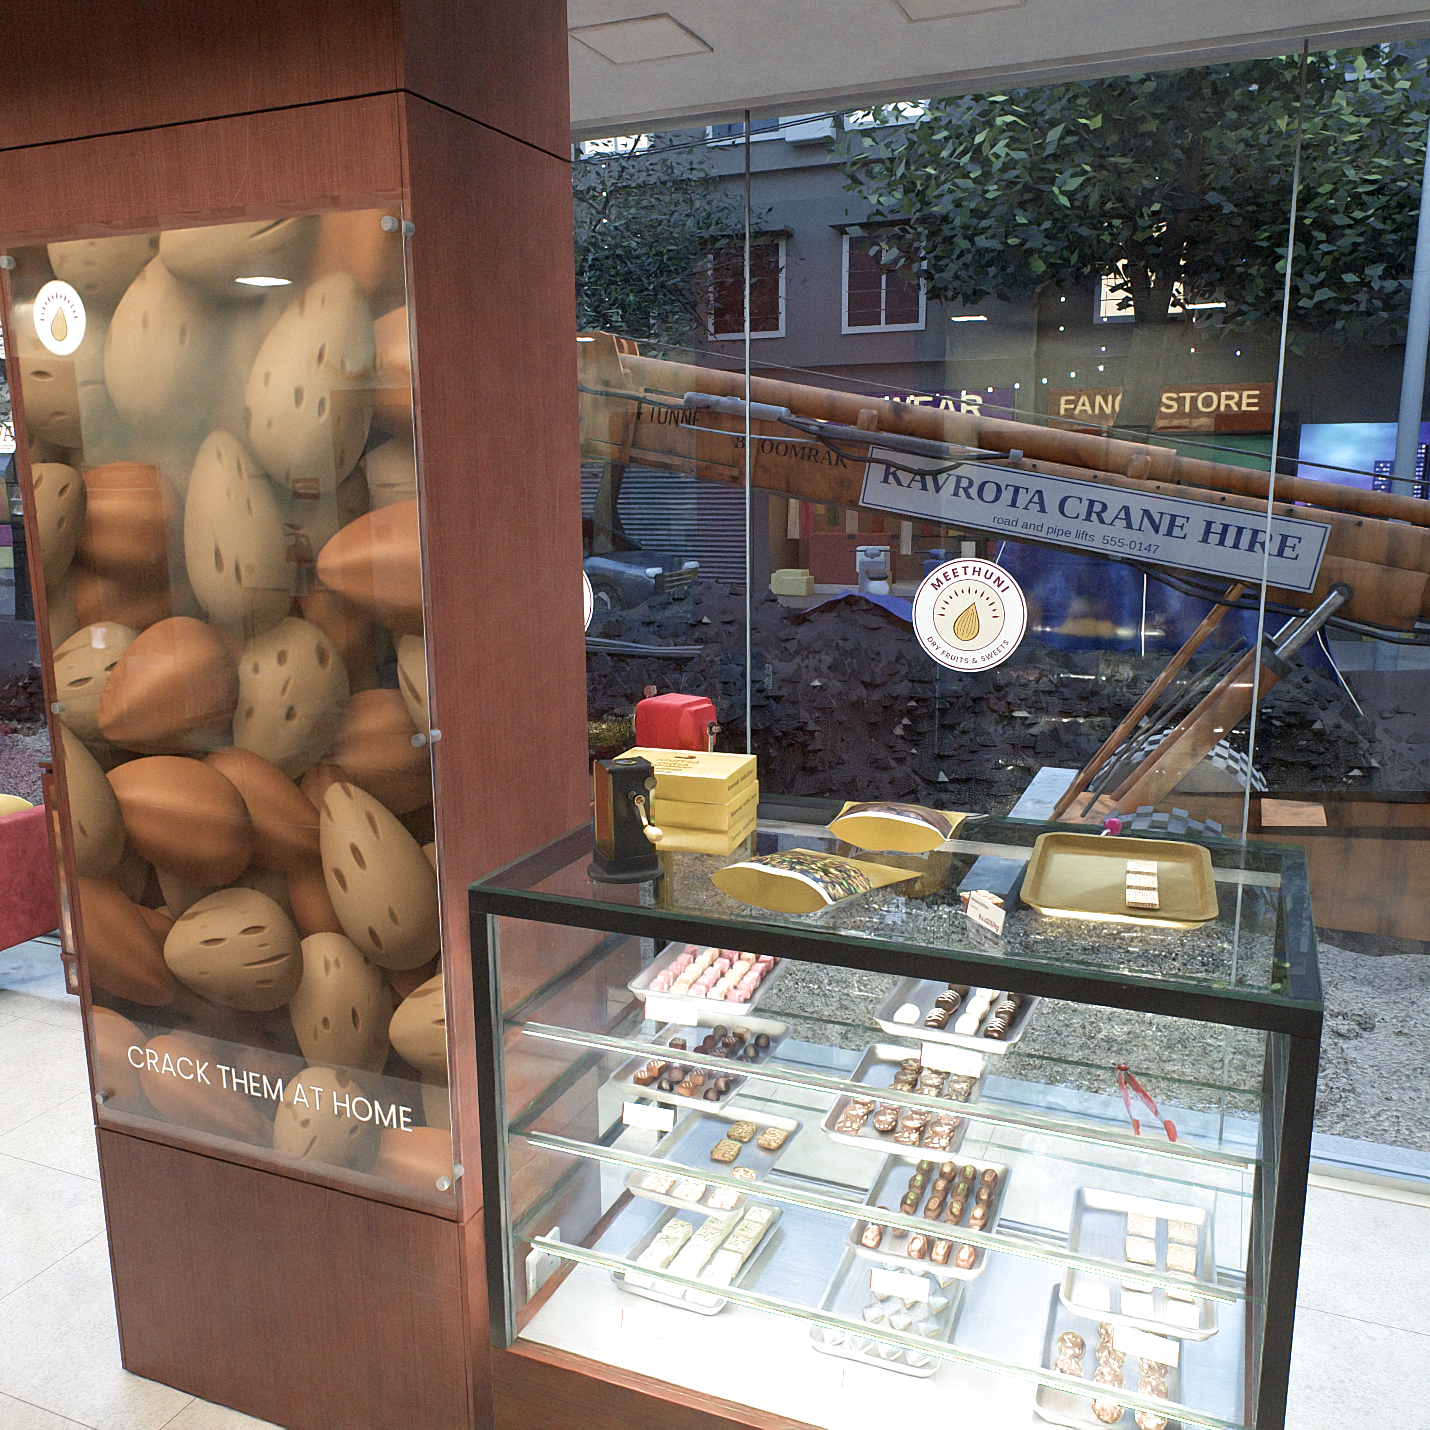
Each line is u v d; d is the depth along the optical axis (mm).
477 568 1935
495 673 2003
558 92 2055
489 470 1947
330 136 1754
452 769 1911
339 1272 2166
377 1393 2184
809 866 1617
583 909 1685
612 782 1732
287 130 1779
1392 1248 2797
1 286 2047
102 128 1906
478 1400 2111
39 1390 2400
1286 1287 1410
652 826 1767
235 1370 2320
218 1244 2274
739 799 1905
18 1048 3831
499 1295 1872
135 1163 2321
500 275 1937
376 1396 2187
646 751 2025
